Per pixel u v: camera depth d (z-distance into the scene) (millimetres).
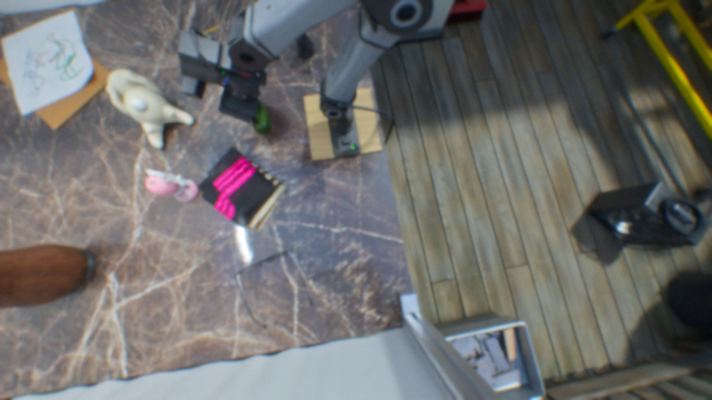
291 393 387
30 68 652
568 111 1535
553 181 1448
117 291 561
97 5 702
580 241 1385
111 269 569
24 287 436
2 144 619
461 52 1597
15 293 427
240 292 566
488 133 1495
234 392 414
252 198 579
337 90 454
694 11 1708
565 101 1548
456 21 1642
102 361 533
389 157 1453
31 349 534
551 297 1324
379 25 313
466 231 1381
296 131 643
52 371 527
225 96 507
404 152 1460
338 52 690
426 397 322
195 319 554
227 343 546
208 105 651
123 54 674
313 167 626
